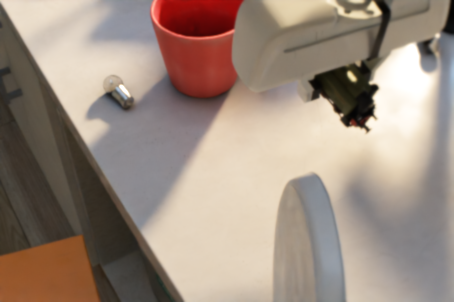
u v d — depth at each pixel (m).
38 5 0.907
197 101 0.744
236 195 0.647
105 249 1.507
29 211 1.828
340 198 0.631
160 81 0.773
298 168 0.663
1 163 1.965
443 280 0.554
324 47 0.527
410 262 0.572
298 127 0.702
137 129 0.722
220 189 0.654
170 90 0.760
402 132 0.682
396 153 0.663
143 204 0.650
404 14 0.536
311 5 0.499
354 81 0.577
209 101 0.742
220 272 0.588
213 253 0.603
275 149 0.684
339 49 0.536
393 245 0.587
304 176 0.438
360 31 0.528
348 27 0.523
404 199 0.622
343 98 0.572
